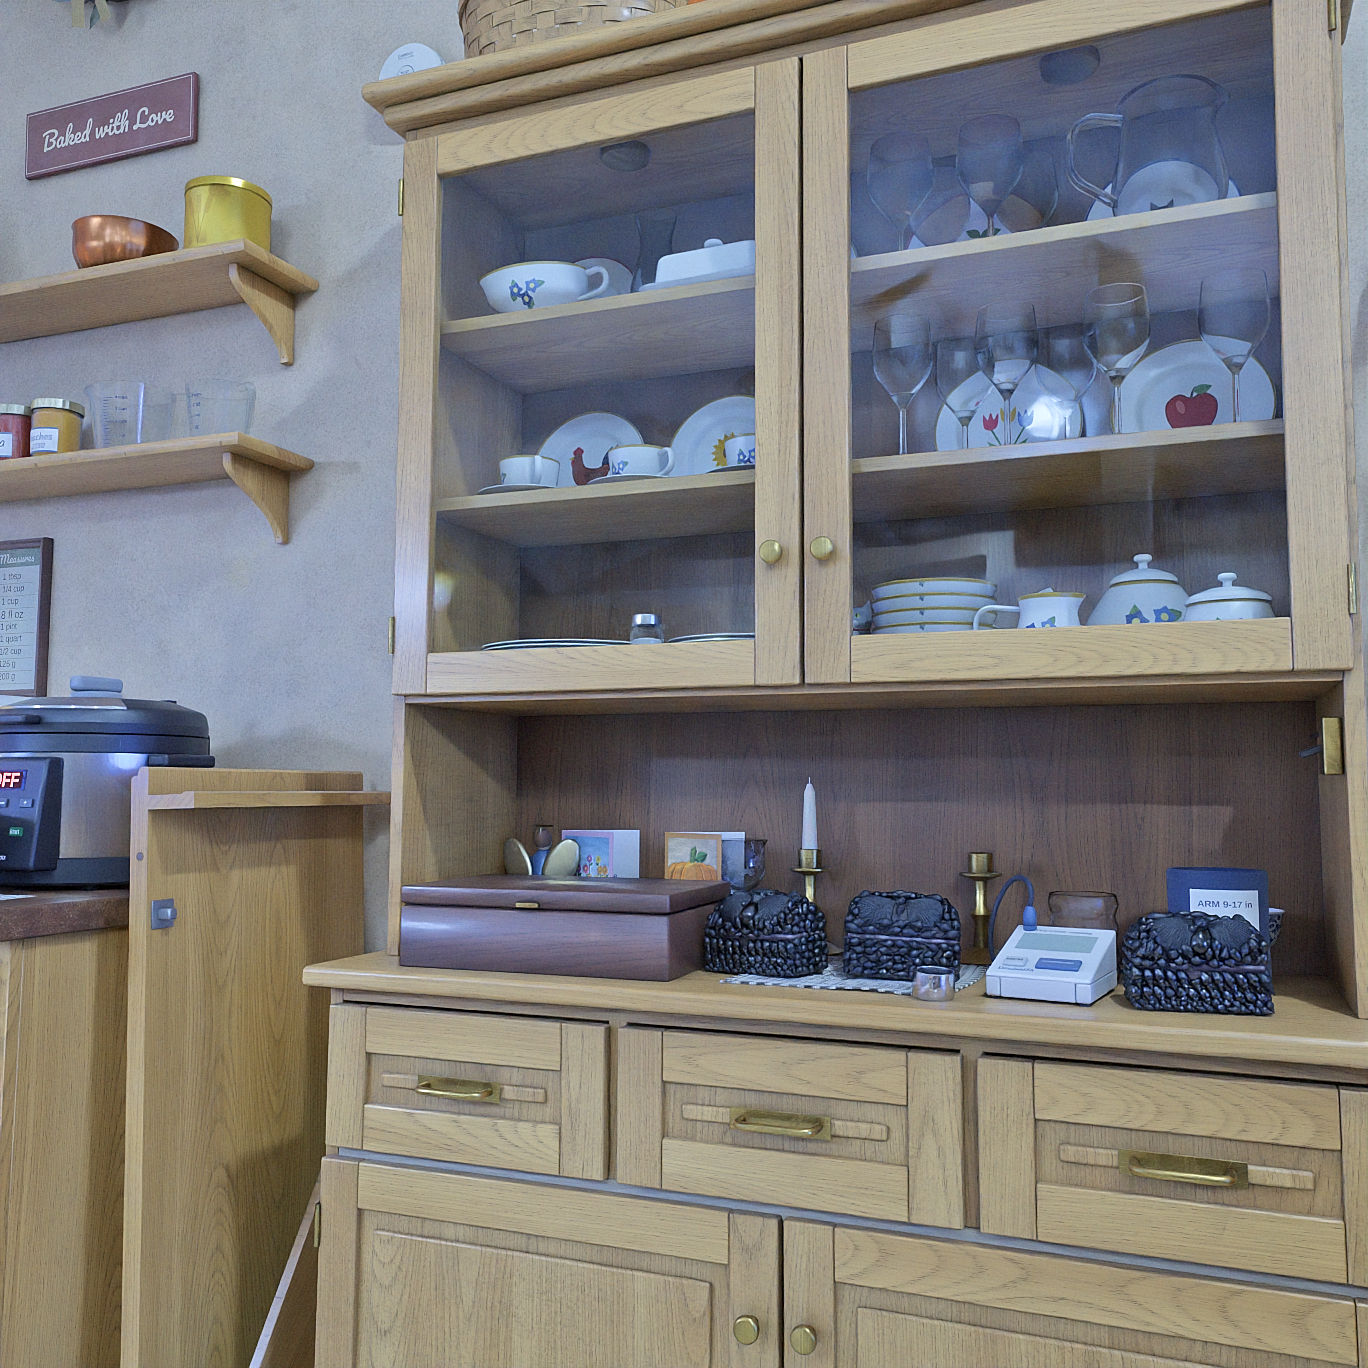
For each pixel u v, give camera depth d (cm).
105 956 170.2
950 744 173.2
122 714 183.6
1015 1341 124.8
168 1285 161.5
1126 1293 121.2
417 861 172.1
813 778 180.1
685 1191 138.5
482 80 169.6
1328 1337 114.8
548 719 196.8
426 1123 151.3
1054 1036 124.0
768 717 183.3
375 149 220.8
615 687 156.5
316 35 227.7
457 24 216.4
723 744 185.6
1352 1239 114.7
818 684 148.2
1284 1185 117.2
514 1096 147.4
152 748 185.9
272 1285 179.0
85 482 230.0
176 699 227.6
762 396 152.3
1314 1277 115.5
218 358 230.4
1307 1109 116.8
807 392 150.2
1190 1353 119.6
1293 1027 120.6
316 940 192.4
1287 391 130.6
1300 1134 116.8
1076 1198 123.5
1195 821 160.9
